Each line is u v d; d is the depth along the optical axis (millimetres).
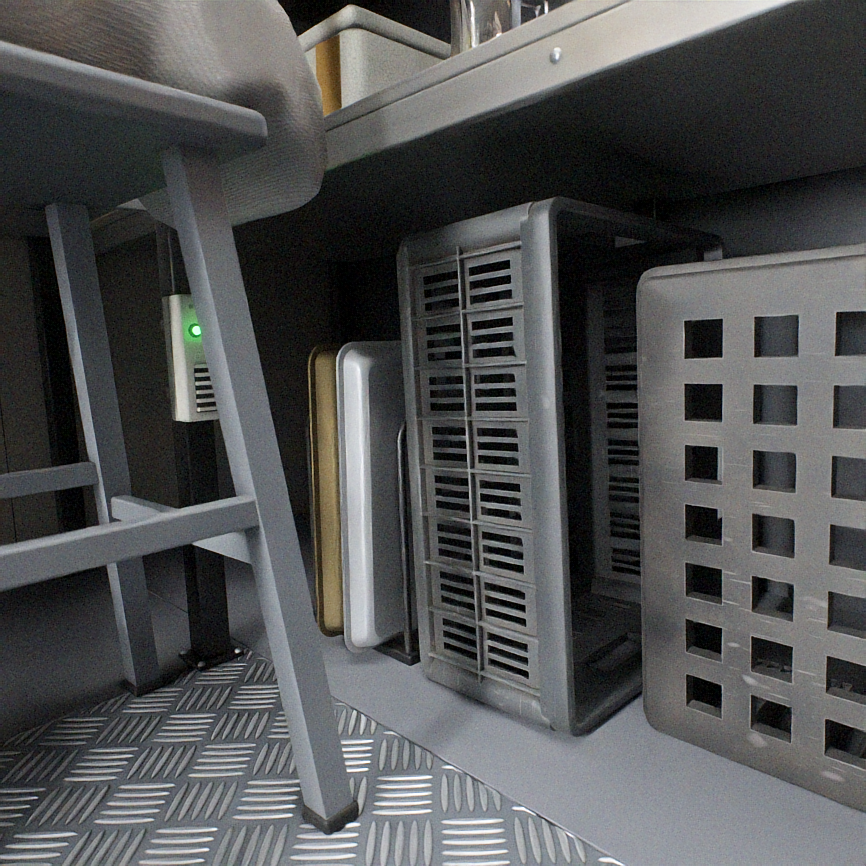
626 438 762
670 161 635
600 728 529
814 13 353
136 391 1042
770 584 793
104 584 910
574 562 790
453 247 533
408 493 649
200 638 658
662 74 426
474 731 531
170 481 1089
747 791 450
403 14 1109
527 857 401
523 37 377
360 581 628
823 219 712
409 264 572
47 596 872
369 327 1260
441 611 585
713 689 570
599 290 768
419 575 600
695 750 497
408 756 502
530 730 530
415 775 479
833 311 395
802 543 426
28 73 295
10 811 459
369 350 615
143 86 332
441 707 568
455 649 641
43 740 543
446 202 778
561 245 616
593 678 581
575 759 491
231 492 1166
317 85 415
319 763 421
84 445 994
